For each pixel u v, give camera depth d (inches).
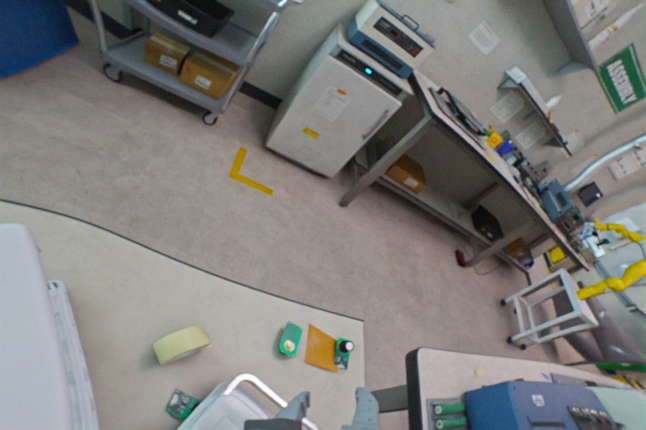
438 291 86.57
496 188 105.49
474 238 106.45
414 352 18.26
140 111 55.37
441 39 67.94
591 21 59.41
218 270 50.07
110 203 42.23
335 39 56.60
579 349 111.84
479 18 62.33
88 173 42.00
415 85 64.78
